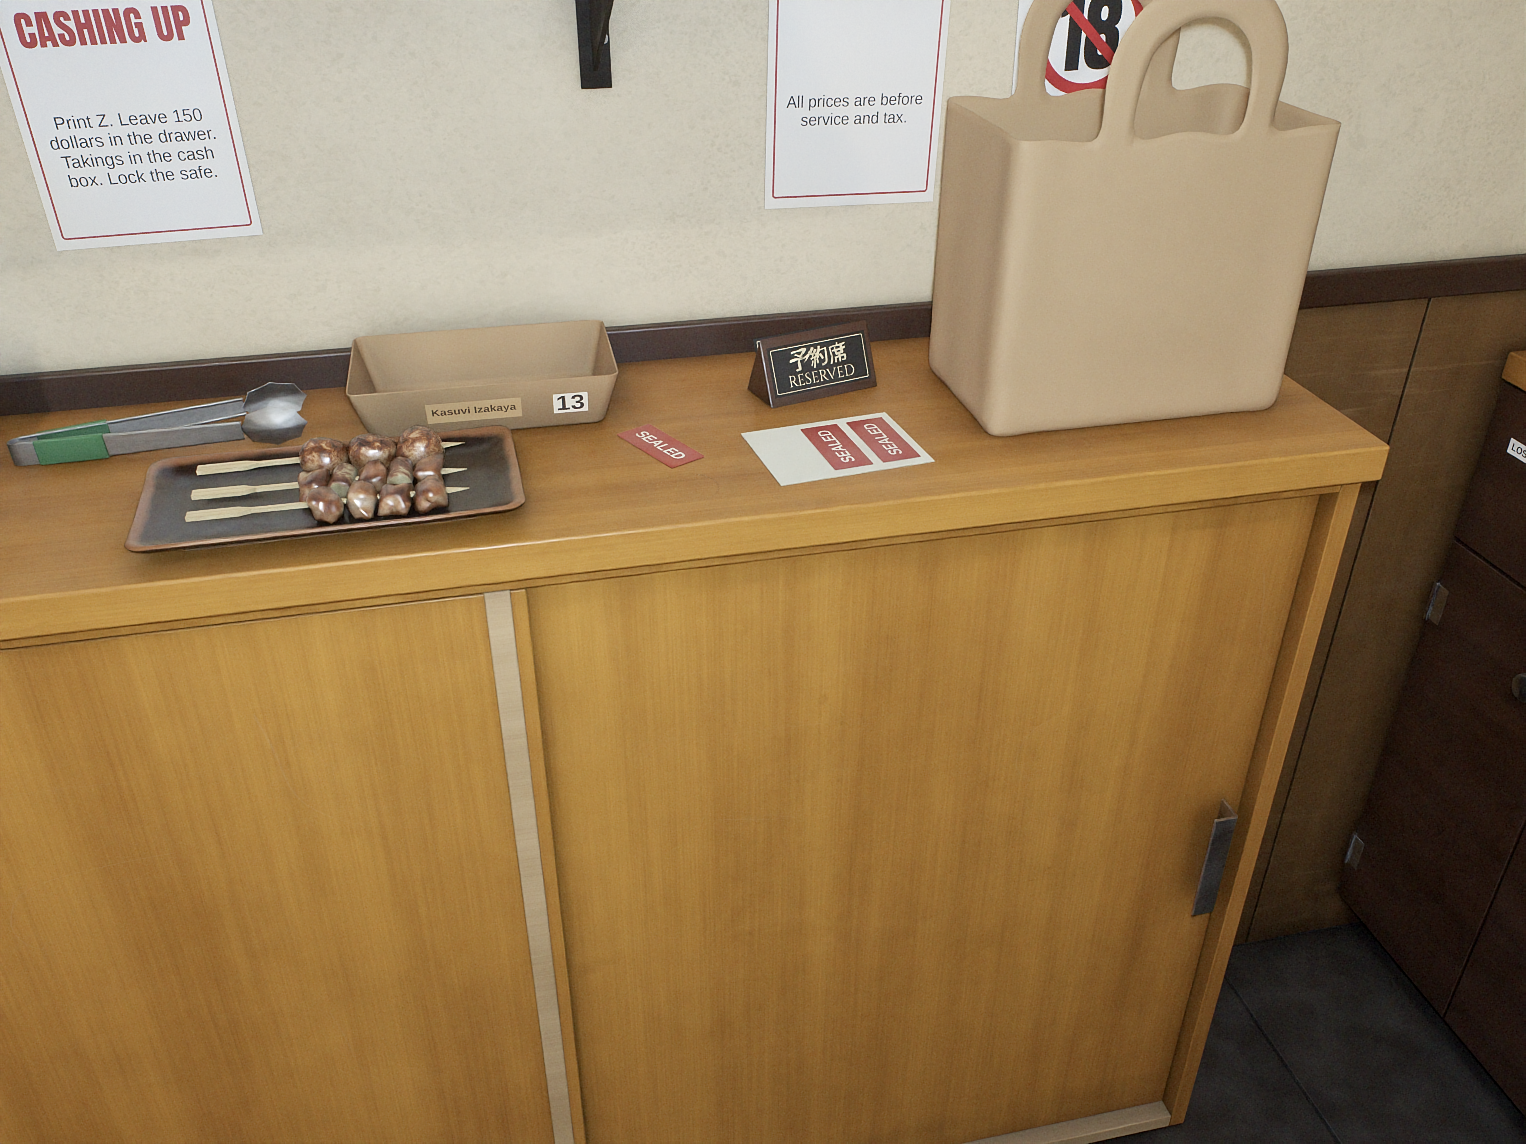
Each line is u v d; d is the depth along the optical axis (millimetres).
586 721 983
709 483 920
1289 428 1000
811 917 1151
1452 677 1463
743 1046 1221
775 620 974
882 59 1037
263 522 851
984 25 1043
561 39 976
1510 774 1394
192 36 919
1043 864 1185
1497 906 1436
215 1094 1074
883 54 1035
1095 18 1059
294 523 850
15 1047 999
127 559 828
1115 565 1022
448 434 946
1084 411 987
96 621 809
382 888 1001
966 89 1066
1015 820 1146
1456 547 1433
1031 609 1026
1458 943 1505
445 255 1040
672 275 1091
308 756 923
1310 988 1692
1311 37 1111
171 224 980
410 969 1051
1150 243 928
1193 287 954
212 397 1044
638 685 976
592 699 973
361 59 952
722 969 1160
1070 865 1194
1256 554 1050
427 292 1051
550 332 1066
